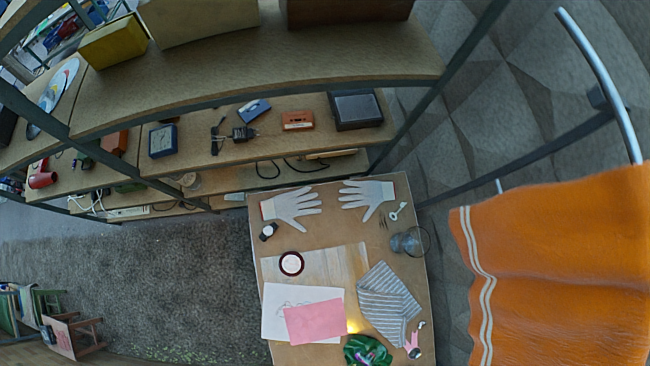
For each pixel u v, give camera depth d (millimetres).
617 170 88
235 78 412
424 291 783
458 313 693
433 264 913
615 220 93
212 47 436
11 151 351
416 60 446
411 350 712
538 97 340
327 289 777
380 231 842
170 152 707
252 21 432
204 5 359
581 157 264
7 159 343
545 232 185
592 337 92
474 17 464
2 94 158
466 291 682
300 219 844
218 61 424
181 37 415
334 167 1112
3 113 308
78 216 1049
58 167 687
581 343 104
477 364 285
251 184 1075
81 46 327
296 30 454
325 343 723
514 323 224
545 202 184
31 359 522
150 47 439
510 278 261
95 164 700
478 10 429
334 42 447
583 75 210
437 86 475
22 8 84
